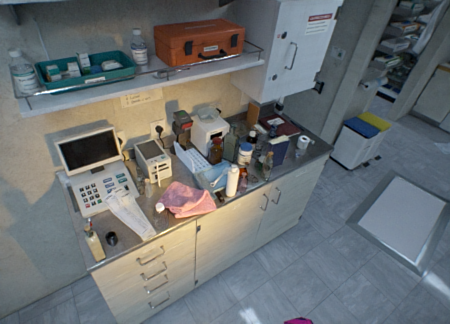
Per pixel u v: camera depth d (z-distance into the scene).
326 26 1.300
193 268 1.514
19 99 0.833
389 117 3.672
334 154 2.881
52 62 0.948
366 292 1.872
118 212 1.164
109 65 1.004
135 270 1.176
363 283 1.919
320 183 2.659
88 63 0.973
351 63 2.338
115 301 1.238
